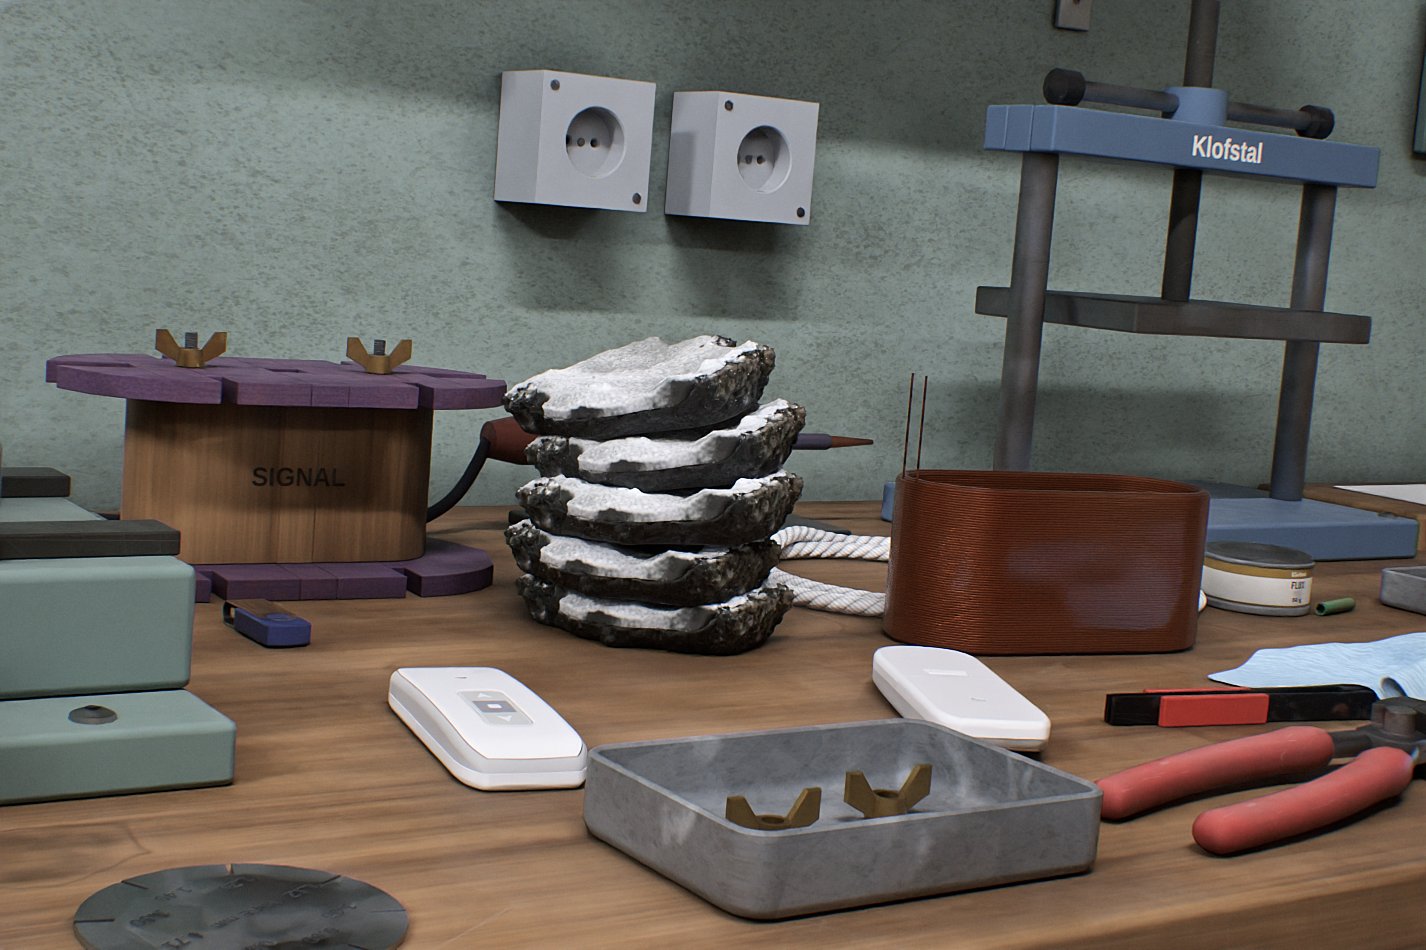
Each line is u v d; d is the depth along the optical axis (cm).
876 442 138.8
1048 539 89.2
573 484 84.6
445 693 68.2
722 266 129.9
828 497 137.2
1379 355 166.6
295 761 64.3
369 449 93.8
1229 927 57.9
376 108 115.4
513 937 50.3
